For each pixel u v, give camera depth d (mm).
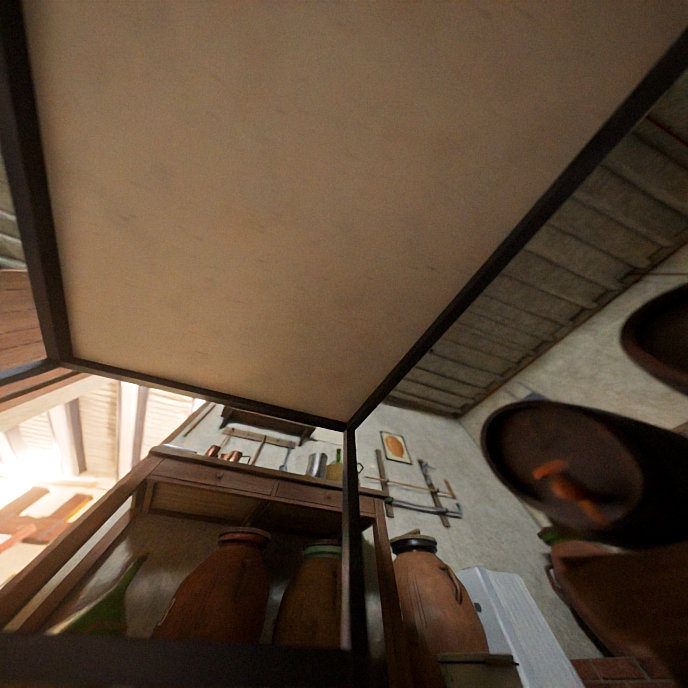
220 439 1742
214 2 388
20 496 5361
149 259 623
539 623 1171
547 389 2605
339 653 386
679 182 2019
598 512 315
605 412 452
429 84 438
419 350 731
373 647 1021
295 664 360
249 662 348
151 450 1037
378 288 661
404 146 488
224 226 577
